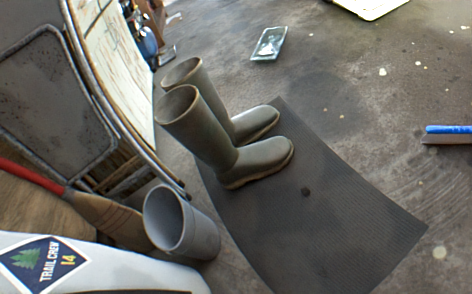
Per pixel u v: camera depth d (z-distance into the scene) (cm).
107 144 18.4
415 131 74.7
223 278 23.4
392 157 66.4
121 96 36.3
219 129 44.8
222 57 106.6
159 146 54.1
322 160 64.0
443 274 35.6
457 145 69.3
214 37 123.6
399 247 42.5
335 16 143.5
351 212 50.7
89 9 23.7
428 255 40.6
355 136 72.8
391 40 120.8
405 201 54.2
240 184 51.0
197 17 149.0
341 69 101.6
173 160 51.8
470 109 81.9
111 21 41.8
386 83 94.5
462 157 65.4
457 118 78.7
